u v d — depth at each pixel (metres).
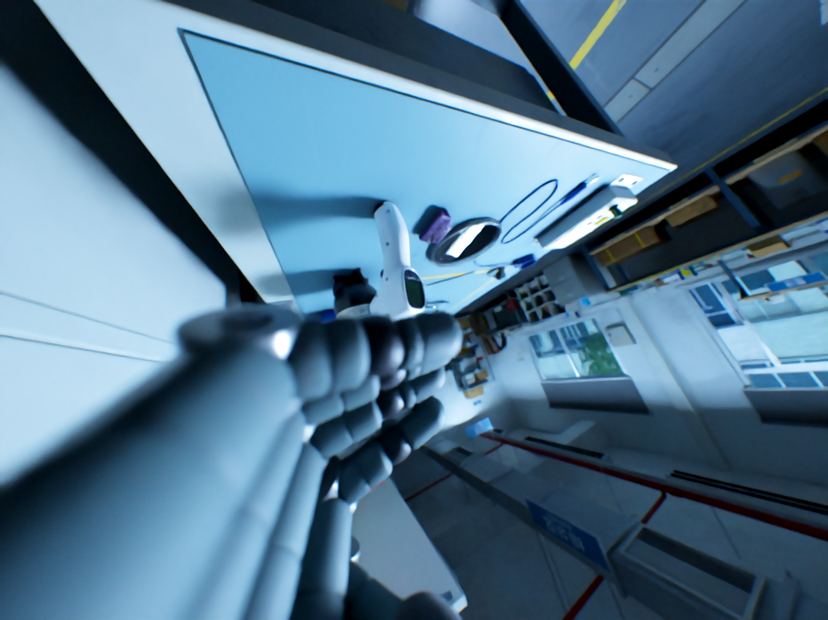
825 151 1.585
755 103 1.364
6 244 0.136
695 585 1.094
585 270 3.375
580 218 0.416
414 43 0.354
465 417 5.080
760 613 0.957
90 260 0.187
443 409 0.075
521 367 5.154
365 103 0.167
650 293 2.913
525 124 0.225
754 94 1.290
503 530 2.645
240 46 0.126
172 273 0.292
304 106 0.158
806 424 2.090
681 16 0.812
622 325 3.288
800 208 1.976
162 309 0.262
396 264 0.246
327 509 0.053
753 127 1.596
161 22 0.112
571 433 3.684
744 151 1.888
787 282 1.921
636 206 2.335
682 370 2.804
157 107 0.140
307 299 0.463
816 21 0.978
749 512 1.640
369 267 0.409
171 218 0.312
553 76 0.474
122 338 0.203
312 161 0.196
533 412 5.052
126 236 0.228
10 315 0.132
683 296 2.704
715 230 2.405
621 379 3.397
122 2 0.104
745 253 2.115
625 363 3.331
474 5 0.639
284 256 0.309
